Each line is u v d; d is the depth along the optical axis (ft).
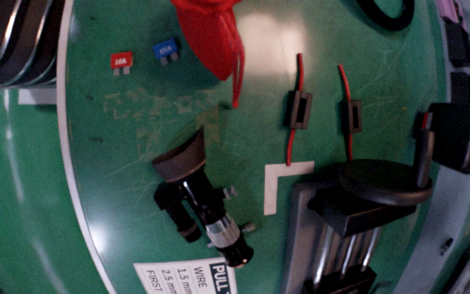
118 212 0.620
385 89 0.690
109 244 0.638
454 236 1.209
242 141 0.639
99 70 0.518
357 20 0.612
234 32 0.281
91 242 0.623
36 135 2.679
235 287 0.763
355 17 0.608
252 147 0.648
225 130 0.624
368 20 0.618
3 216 2.733
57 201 2.998
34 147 2.709
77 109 0.528
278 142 0.659
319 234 0.683
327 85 0.646
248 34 0.572
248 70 0.596
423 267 1.145
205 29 0.318
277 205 0.707
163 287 0.709
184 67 0.565
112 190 0.602
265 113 0.632
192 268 0.706
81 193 0.583
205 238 0.691
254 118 0.630
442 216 1.016
